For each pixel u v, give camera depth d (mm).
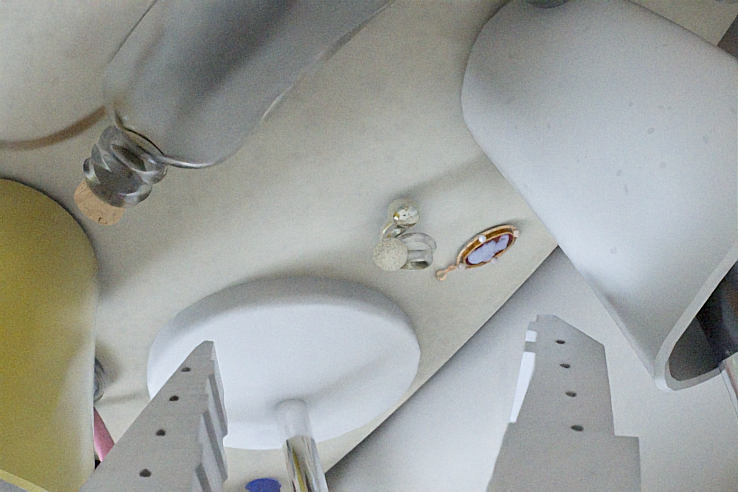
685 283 74
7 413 78
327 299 182
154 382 188
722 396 146
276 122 142
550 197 111
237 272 177
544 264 238
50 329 105
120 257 158
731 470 132
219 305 176
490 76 129
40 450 81
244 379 192
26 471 74
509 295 228
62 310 114
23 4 93
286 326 181
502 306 254
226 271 175
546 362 90
